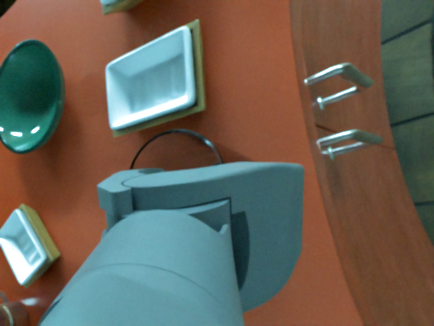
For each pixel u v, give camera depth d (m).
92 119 0.553
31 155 0.665
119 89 0.469
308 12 0.529
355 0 0.745
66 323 0.059
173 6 0.448
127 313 0.066
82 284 0.072
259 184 0.186
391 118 0.980
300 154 0.363
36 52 0.581
